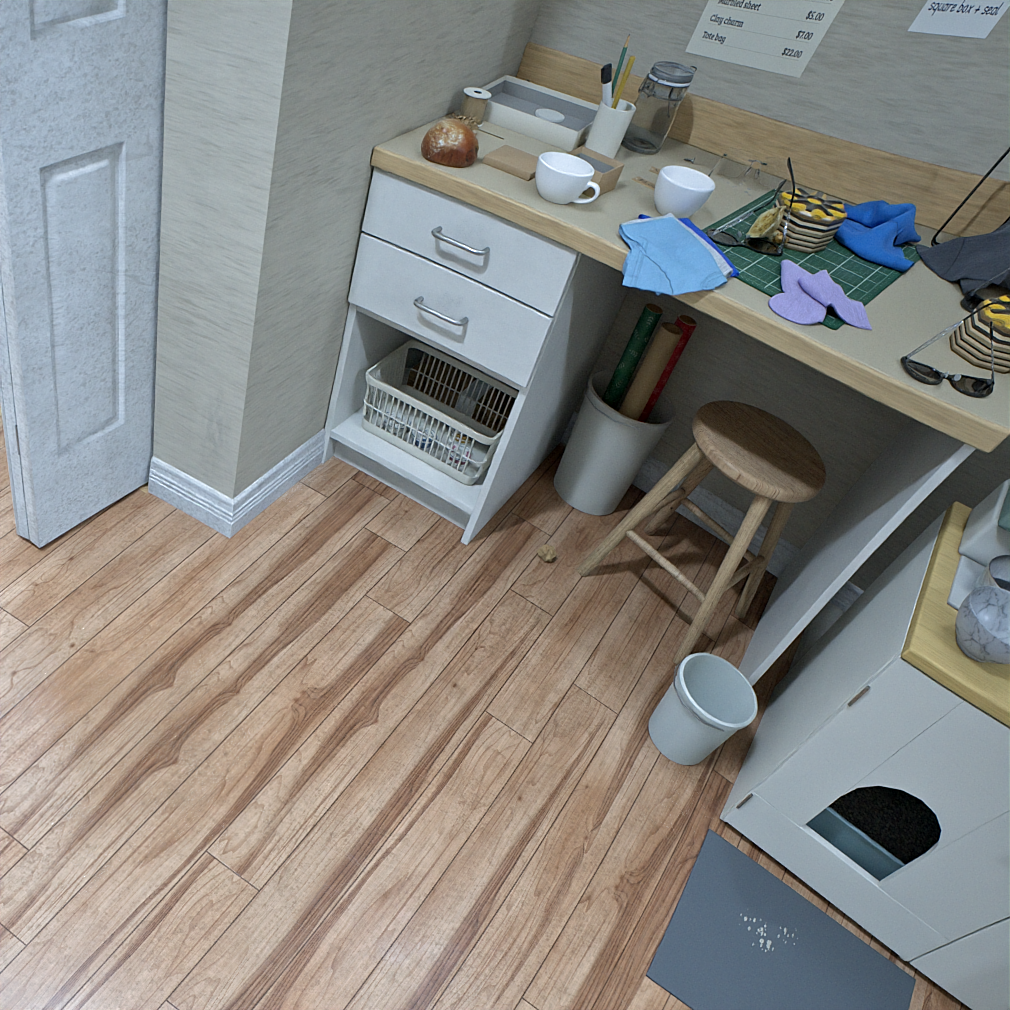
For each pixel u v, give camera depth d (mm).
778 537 1601
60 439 1614
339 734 1620
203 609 1749
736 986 1404
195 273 1387
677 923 1458
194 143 1184
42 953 1412
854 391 1512
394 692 1669
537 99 1442
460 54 1305
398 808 1552
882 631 1211
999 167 1205
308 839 1518
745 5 1253
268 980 1402
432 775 1586
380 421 1912
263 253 1275
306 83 1064
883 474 1407
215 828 1523
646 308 1552
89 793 1547
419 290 1463
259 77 1041
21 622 1722
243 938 1433
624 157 1354
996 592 1042
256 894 1469
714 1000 1392
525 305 1353
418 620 1758
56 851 1495
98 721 1617
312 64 1046
